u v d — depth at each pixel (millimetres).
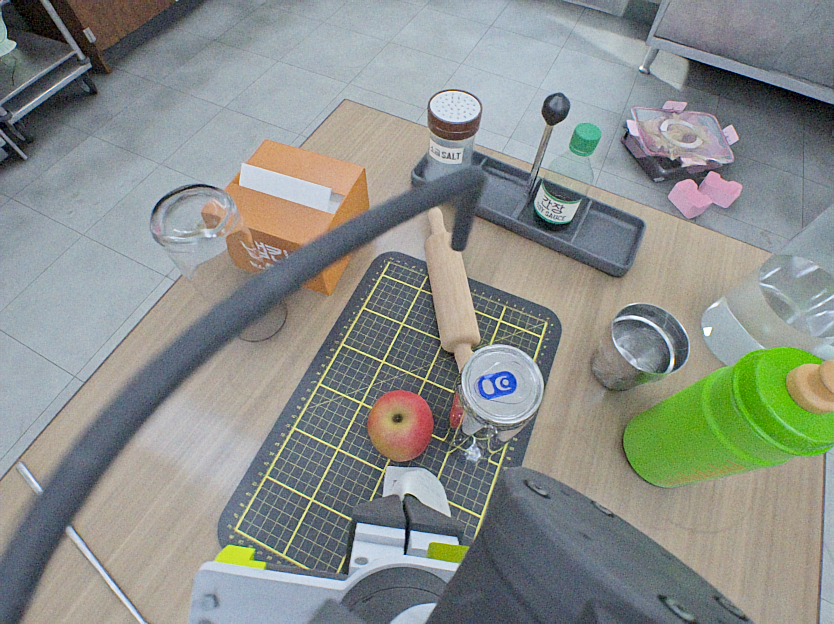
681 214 1579
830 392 229
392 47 2055
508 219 521
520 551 69
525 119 1816
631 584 61
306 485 388
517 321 475
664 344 413
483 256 519
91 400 422
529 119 1817
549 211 501
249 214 426
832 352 381
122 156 1657
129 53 1997
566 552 64
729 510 387
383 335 462
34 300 1337
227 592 156
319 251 52
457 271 456
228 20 2149
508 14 2236
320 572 182
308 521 374
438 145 504
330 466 396
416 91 1890
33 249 1433
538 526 69
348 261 509
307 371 441
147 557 358
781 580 360
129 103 1815
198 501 381
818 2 1505
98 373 436
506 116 1822
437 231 495
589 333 472
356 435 411
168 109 1798
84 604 340
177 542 365
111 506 377
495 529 80
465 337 420
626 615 57
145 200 1548
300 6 2227
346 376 439
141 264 1412
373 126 629
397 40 2086
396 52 2035
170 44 2037
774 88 1996
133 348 450
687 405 316
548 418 425
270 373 441
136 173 1613
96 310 1325
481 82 1935
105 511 374
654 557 85
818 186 1678
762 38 1672
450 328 425
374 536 187
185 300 480
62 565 353
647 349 436
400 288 492
